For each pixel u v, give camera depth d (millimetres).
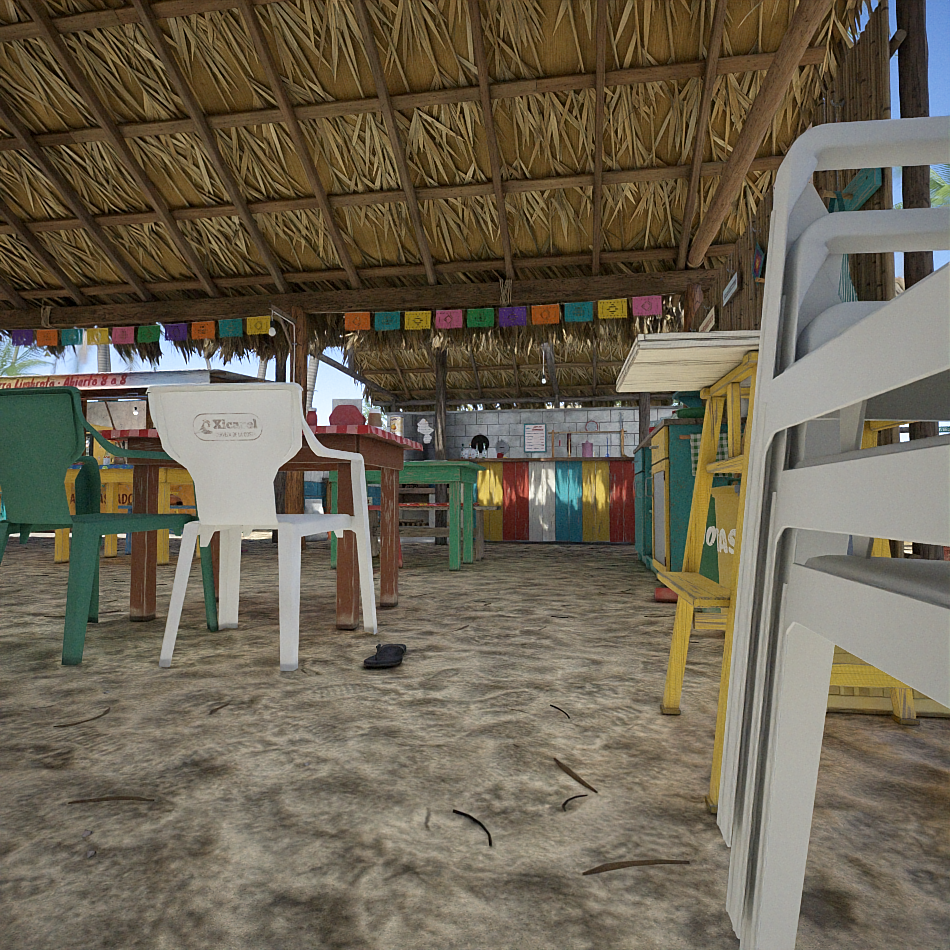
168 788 1028
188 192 5330
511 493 7157
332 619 2538
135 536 2478
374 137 4756
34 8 4065
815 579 483
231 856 834
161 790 1021
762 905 551
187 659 1888
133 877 792
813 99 4265
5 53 4462
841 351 396
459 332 6098
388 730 1296
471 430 11408
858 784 1051
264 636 2211
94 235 5564
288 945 667
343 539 2333
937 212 527
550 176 4900
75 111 4812
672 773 1094
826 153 554
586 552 5914
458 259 5657
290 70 4416
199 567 4534
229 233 5620
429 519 10739
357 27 4132
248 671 1744
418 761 1143
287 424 1771
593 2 3936
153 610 2509
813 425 578
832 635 443
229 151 4962
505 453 11286
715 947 668
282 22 4158
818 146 545
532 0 3936
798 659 585
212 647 2053
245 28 4196
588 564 4765
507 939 675
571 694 1544
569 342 6455
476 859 832
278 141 4872
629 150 4698
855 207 2009
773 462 567
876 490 364
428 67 4337
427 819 940
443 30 4126
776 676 548
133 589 2470
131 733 1276
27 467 1886
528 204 5143
